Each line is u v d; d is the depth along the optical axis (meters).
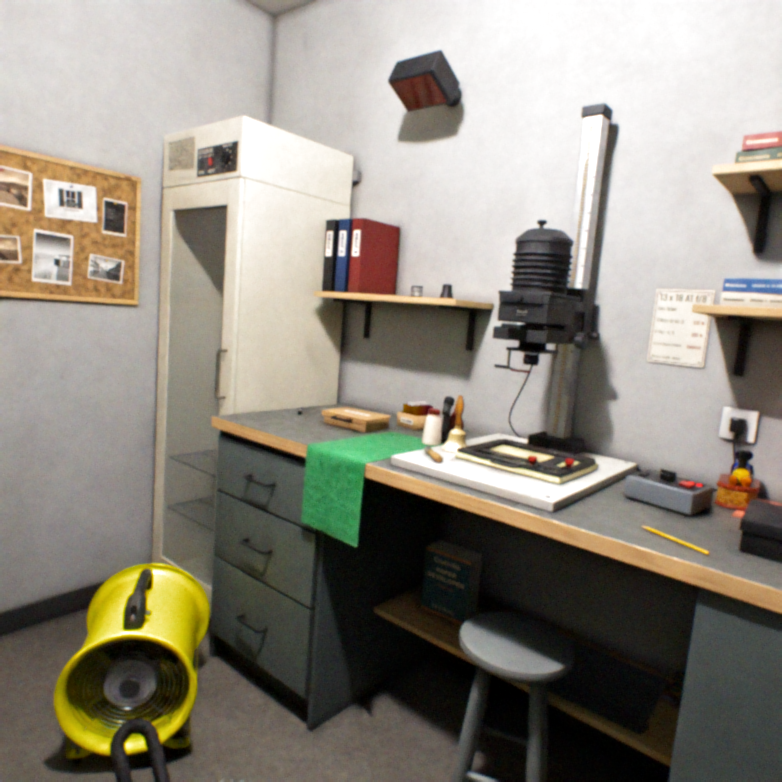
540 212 1.890
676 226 1.631
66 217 2.124
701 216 1.590
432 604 1.945
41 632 2.203
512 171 1.947
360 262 2.104
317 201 2.265
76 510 2.316
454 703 1.988
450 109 2.092
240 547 1.962
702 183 1.585
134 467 2.475
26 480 2.161
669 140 1.632
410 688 2.049
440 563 1.917
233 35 2.534
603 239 1.763
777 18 1.459
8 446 2.099
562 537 1.201
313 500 1.679
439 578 1.923
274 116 2.713
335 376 2.479
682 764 1.085
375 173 2.333
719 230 1.564
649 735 1.438
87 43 2.105
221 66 2.513
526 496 1.297
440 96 1.909
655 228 1.667
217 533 2.047
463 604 1.874
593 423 1.810
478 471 1.460
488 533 2.074
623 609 1.778
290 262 2.208
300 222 2.216
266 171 2.067
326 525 1.651
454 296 2.119
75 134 2.118
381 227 2.160
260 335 2.151
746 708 1.013
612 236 1.746
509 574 2.027
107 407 2.351
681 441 1.650
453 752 1.763
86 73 2.117
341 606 1.826
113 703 1.592
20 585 2.198
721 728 1.039
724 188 1.552
